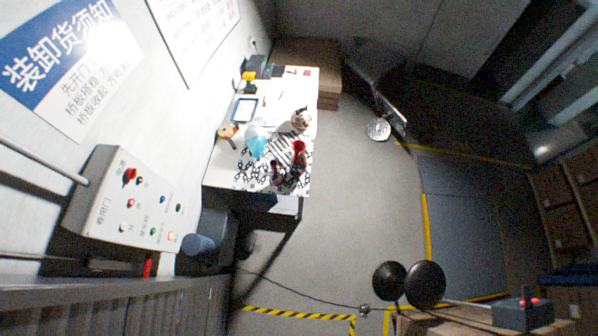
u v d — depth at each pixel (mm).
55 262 299
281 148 1320
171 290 743
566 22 1355
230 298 1545
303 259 1740
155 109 699
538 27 1987
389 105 1888
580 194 1328
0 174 187
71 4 252
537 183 1979
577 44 1420
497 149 2431
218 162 1265
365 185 2089
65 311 278
